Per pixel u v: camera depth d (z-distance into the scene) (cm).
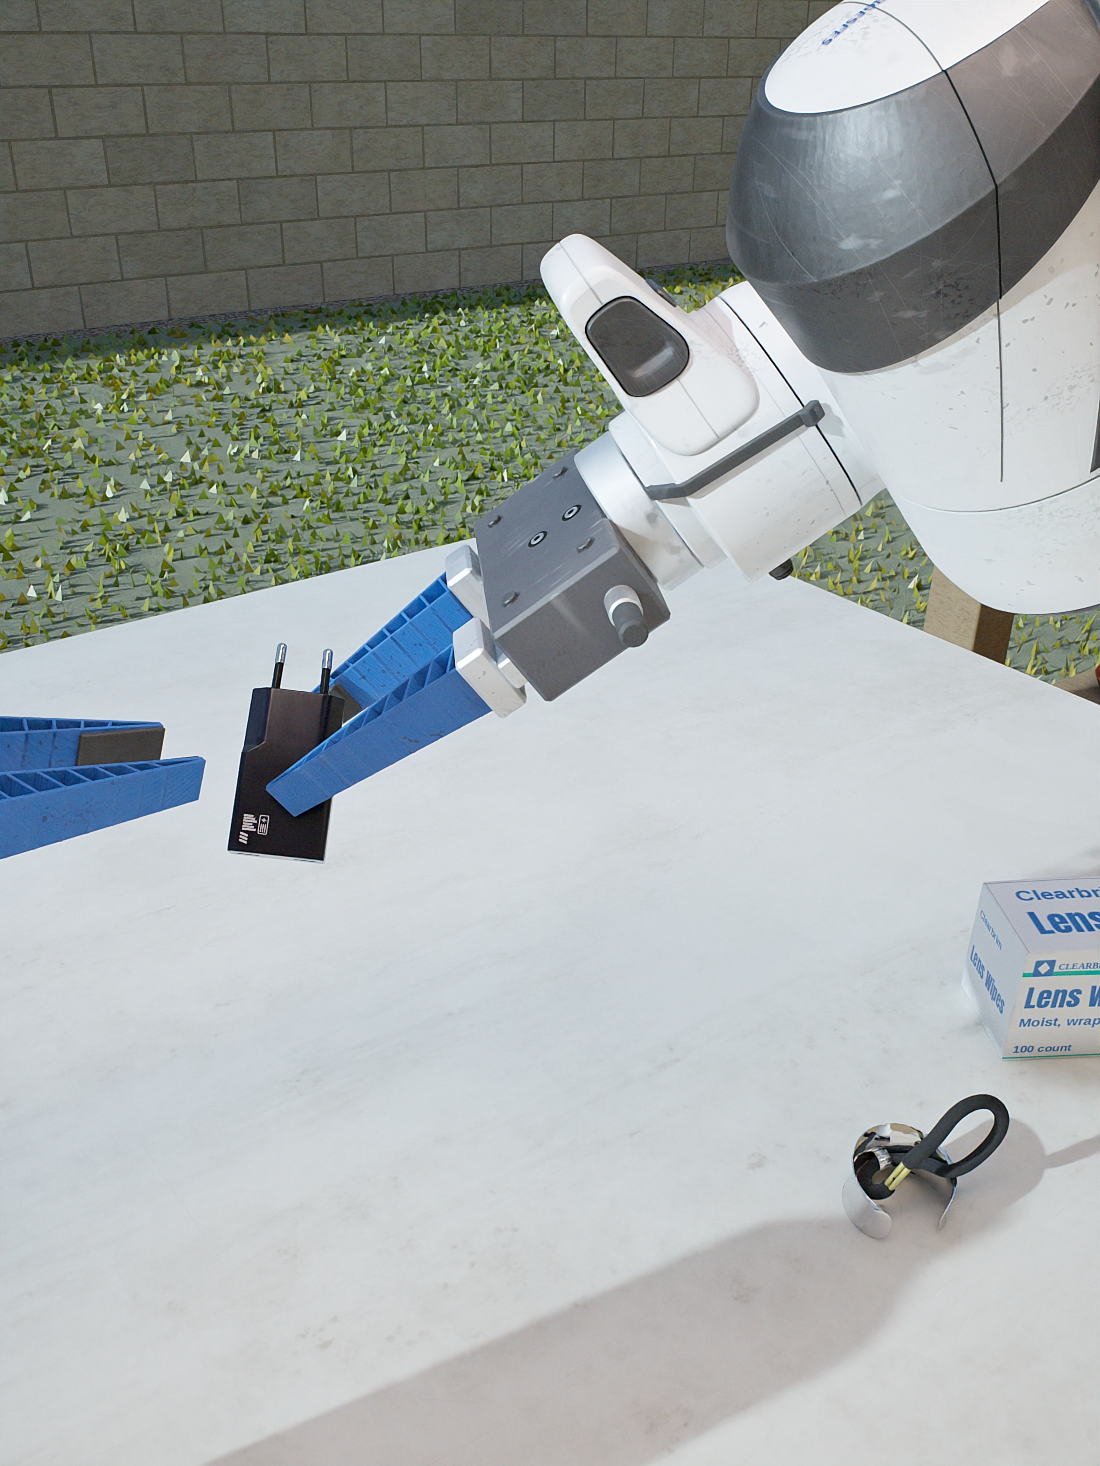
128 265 604.2
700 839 83.1
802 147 29.0
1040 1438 48.0
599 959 72.4
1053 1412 48.9
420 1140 60.5
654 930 74.8
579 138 714.9
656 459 43.0
